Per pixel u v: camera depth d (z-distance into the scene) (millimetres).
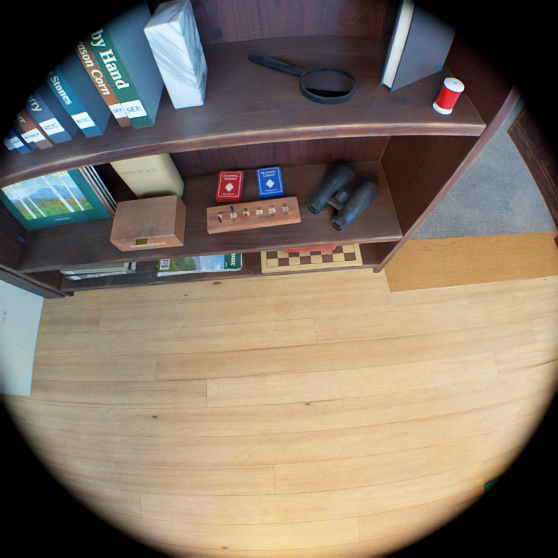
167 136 346
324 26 415
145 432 749
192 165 721
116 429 753
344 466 697
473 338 804
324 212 692
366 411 748
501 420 706
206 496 681
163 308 888
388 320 840
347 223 649
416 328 826
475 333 809
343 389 773
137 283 849
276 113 352
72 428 753
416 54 320
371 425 733
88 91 317
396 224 670
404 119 340
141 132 353
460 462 676
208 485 692
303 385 783
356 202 641
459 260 897
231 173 729
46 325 882
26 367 796
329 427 738
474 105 352
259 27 413
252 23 405
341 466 698
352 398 763
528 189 1004
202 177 753
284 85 375
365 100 356
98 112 343
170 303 893
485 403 730
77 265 678
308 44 417
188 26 291
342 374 789
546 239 911
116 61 264
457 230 944
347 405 757
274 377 795
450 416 726
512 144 1100
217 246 670
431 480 665
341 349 815
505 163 1057
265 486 687
